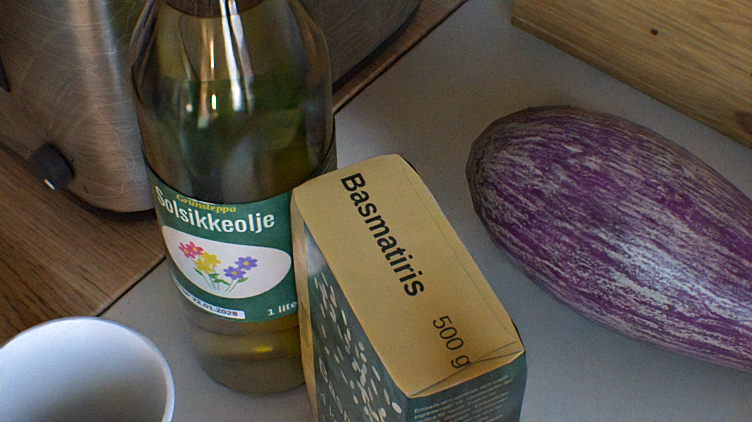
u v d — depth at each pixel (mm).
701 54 654
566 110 560
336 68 680
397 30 716
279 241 480
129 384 491
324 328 464
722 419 563
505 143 549
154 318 602
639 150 542
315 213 437
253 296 504
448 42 732
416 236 430
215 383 577
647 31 670
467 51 726
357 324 411
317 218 436
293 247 471
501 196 544
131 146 590
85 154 596
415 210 438
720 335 540
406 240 429
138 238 635
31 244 632
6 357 463
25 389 480
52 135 602
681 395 572
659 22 660
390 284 416
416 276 419
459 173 663
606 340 592
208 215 464
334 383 482
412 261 423
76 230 638
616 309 540
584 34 704
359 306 410
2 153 674
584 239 530
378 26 694
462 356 397
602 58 707
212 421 564
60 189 639
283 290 506
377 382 412
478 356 397
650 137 553
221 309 514
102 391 499
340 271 420
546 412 566
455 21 744
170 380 450
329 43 661
